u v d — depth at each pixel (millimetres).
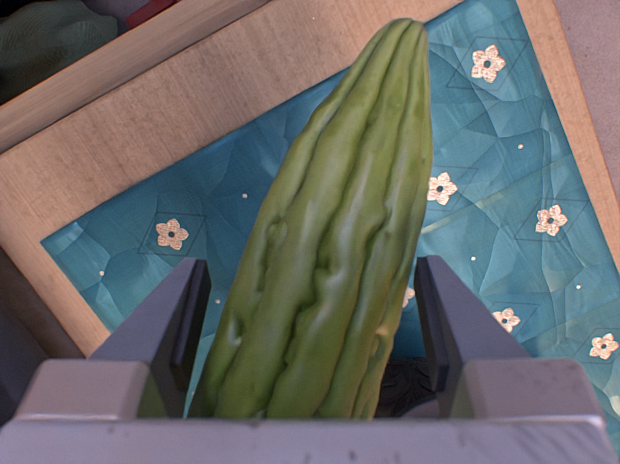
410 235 102
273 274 96
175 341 94
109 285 383
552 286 392
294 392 93
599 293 394
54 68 811
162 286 101
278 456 52
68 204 363
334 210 96
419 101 101
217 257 378
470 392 72
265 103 343
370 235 96
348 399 97
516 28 329
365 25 328
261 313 95
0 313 333
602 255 384
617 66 1168
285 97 342
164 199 362
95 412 70
